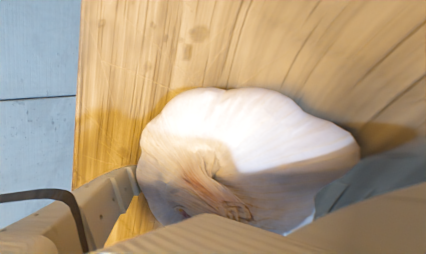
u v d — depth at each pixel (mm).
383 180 74
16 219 230
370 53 71
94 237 73
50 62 207
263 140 58
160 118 77
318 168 57
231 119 61
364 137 73
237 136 59
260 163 58
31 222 68
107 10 116
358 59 72
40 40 194
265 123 58
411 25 69
